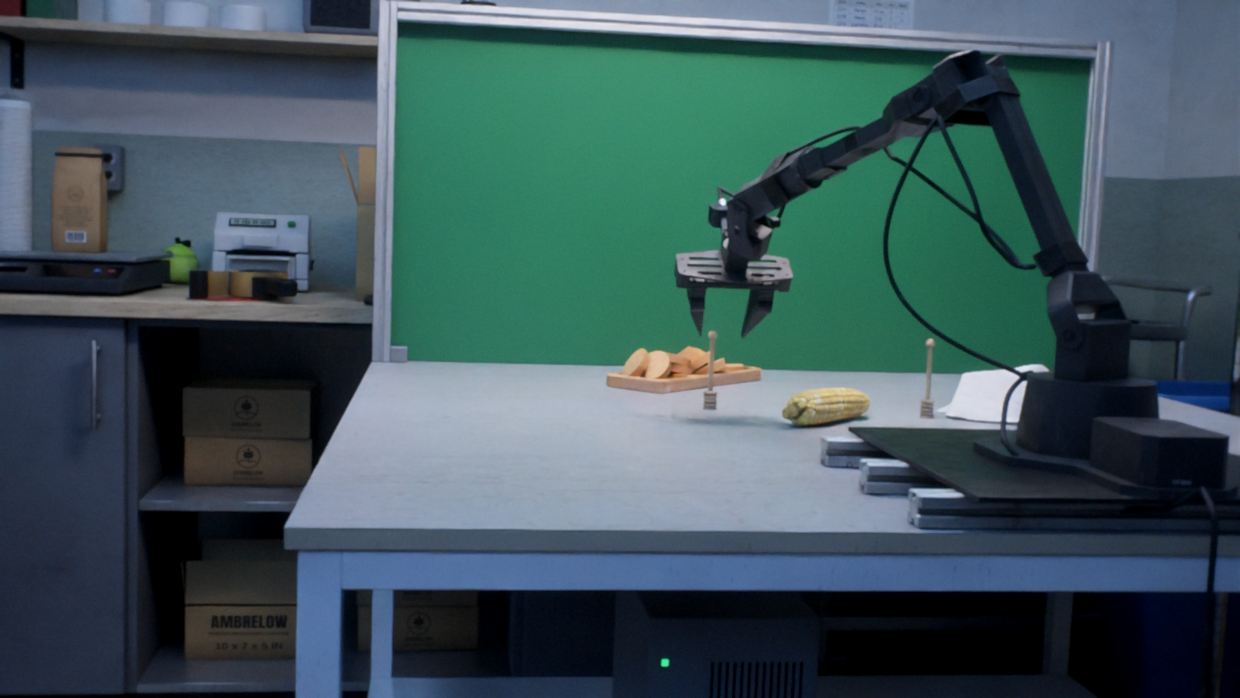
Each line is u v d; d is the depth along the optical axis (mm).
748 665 1766
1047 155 2444
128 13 2878
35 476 2500
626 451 1508
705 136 2364
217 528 3213
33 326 2473
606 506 1215
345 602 3169
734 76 2359
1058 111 2438
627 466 1416
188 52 3107
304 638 1110
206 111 3126
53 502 2509
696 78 2352
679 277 1720
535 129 2327
